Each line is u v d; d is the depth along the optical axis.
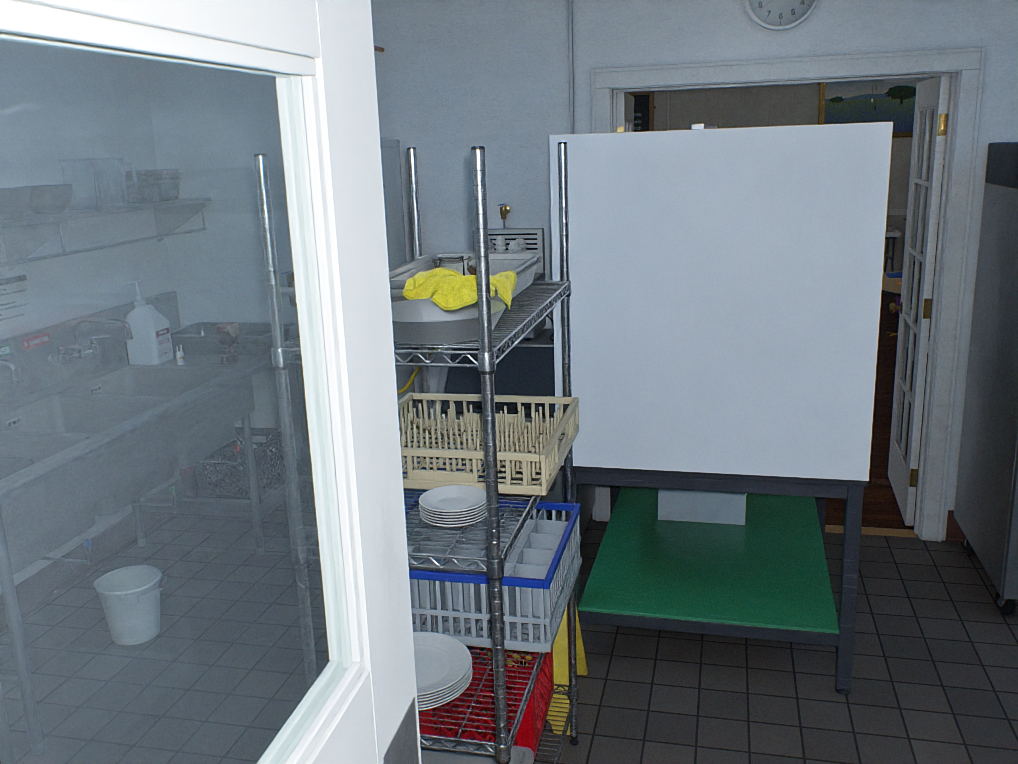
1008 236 3.493
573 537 2.598
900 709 3.044
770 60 3.910
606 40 4.056
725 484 3.048
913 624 3.560
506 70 4.185
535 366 3.988
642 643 3.493
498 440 2.310
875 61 3.826
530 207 4.317
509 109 4.226
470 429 2.429
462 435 2.544
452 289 2.027
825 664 3.314
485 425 1.768
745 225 2.812
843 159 2.700
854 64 3.846
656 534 3.873
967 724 2.957
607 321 2.990
